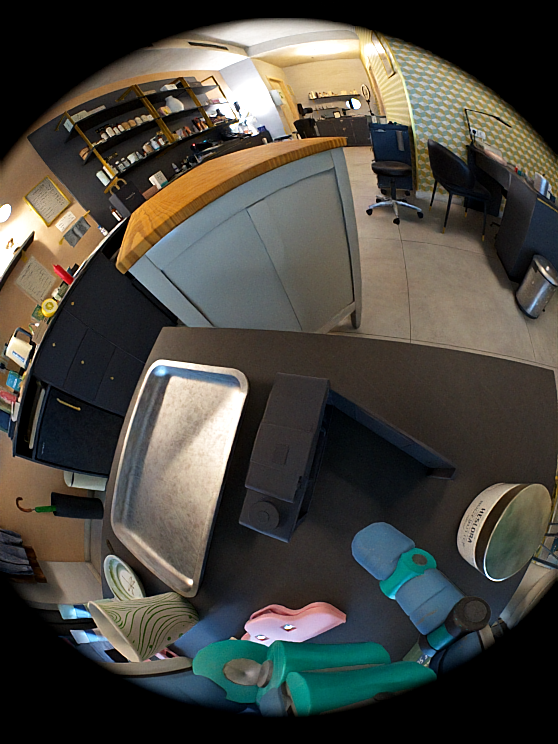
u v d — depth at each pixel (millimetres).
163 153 1171
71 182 607
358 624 80
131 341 1224
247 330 245
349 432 165
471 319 878
